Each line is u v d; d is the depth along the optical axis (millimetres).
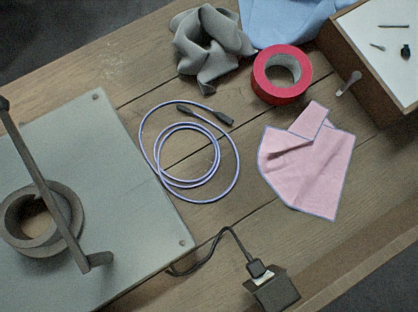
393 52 717
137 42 796
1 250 617
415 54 719
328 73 801
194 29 736
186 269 687
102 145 670
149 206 648
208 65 756
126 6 1787
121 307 665
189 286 679
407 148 768
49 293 605
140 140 738
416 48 722
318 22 765
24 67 1683
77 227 616
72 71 772
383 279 1532
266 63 746
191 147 745
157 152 739
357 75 695
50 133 671
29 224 608
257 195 728
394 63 712
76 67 775
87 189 649
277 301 546
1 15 1741
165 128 747
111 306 664
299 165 745
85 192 648
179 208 714
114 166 662
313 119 770
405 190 745
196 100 770
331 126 770
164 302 670
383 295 1517
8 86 757
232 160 743
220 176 733
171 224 642
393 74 706
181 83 778
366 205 734
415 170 757
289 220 719
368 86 731
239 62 797
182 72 759
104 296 608
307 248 707
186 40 725
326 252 707
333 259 641
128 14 1777
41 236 559
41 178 509
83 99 690
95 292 609
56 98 756
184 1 827
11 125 524
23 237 580
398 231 576
